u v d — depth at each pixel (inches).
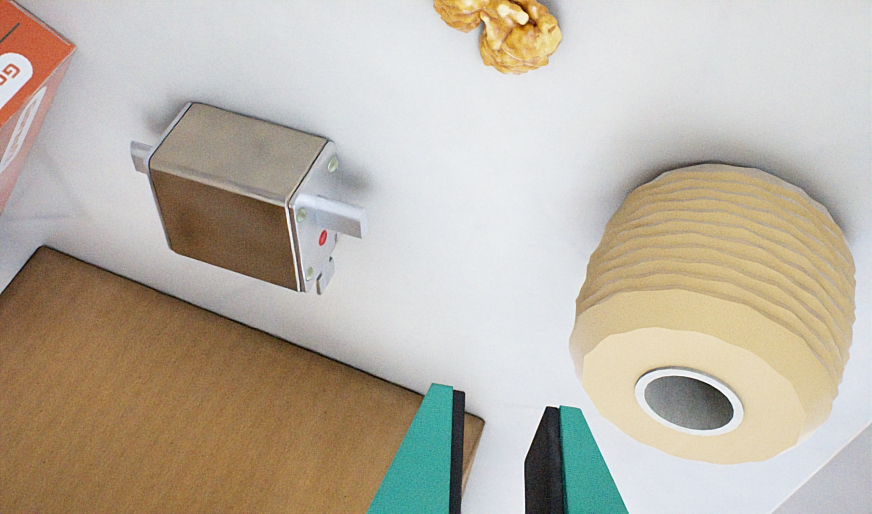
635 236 10.20
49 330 16.31
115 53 13.08
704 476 15.25
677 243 9.85
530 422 15.90
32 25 13.01
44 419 15.41
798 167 10.53
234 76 12.59
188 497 14.92
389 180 12.96
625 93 10.63
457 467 5.65
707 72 10.09
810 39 9.43
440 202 12.91
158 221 15.55
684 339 9.50
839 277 9.95
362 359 16.33
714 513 15.90
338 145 12.82
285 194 12.14
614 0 9.87
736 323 9.29
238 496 15.02
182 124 12.86
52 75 12.98
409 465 5.53
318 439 15.71
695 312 9.38
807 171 10.52
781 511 58.25
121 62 13.16
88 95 13.91
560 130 11.32
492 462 17.23
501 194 12.41
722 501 15.57
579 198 11.98
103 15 12.64
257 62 12.26
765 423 9.97
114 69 13.31
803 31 9.39
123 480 14.98
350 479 15.37
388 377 16.44
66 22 12.98
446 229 13.25
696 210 10.05
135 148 13.29
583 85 10.75
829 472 60.29
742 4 9.42
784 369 9.38
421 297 14.54
